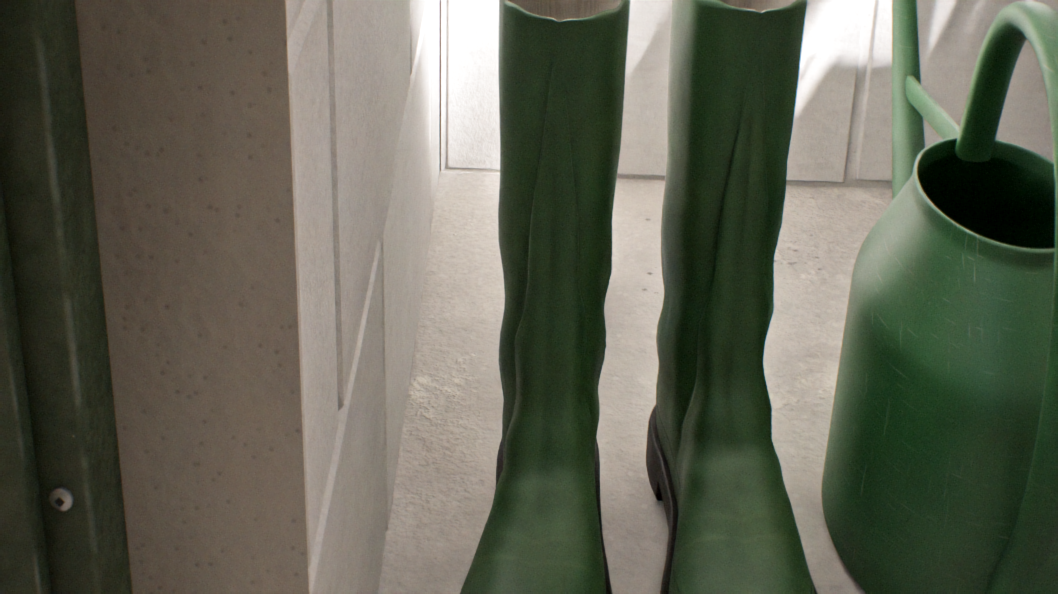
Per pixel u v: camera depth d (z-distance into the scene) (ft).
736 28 3.179
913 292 3.291
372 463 3.204
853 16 5.130
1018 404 3.115
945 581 3.311
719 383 3.460
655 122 5.286
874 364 3.381
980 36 5.157
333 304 2.465
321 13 2.228
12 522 1.963
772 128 3.288
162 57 1.919
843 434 3.578
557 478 3.361
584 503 3.358
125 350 2.089
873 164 5.346
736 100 3.246
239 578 2.243
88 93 1.939
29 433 1.944
